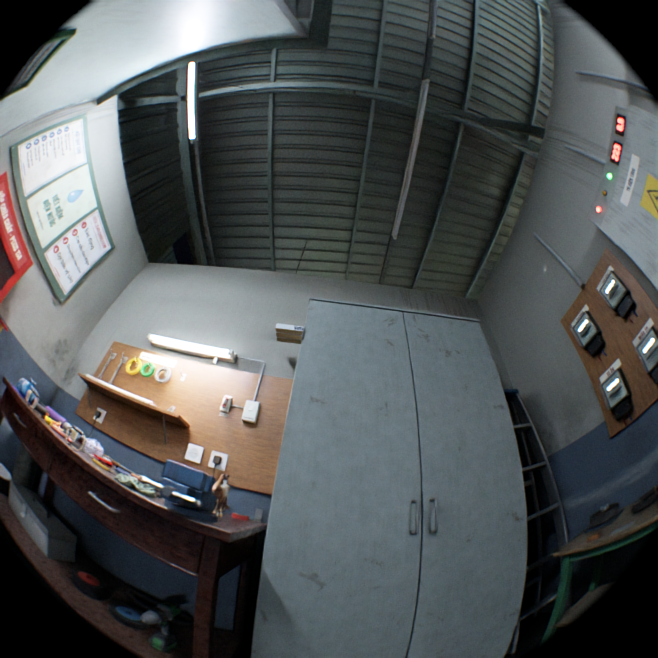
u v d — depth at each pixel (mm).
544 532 570
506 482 554
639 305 413
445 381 855
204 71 1777
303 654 158
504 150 2497
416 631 210
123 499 350
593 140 490
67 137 614
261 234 3671
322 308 1082
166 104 1507
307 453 646
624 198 360
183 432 1010
